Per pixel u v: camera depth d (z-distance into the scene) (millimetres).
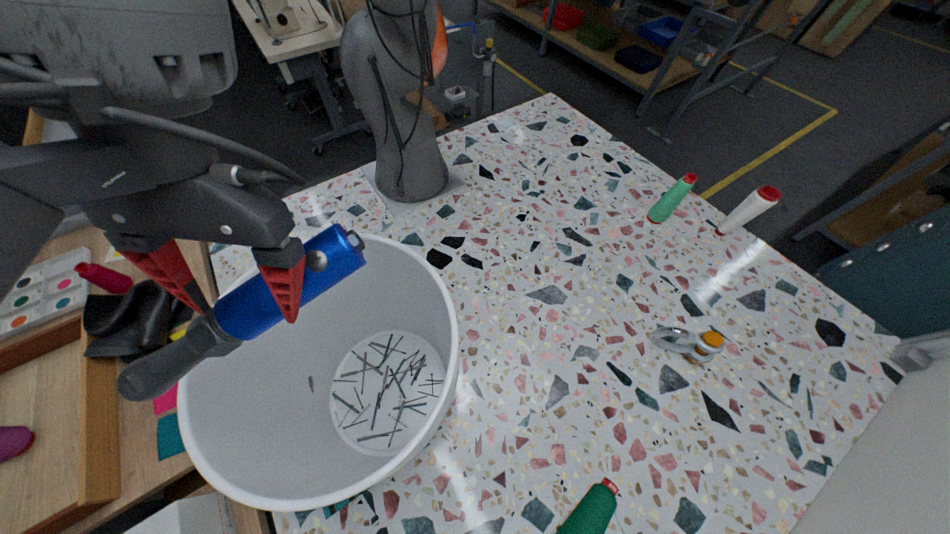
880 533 434
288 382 491
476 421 614
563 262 814
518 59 3198
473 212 906
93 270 744
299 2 2097
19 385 693
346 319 593
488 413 622
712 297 761
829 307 747
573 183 971
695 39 2933
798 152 2422
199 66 122
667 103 2777
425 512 538
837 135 2539
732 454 585
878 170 2315
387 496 550
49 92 90
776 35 3485
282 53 1721
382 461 487
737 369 668
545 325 721
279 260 186
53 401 675
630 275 794
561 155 1043
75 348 738
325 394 615
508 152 1050
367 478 266
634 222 888
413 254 390
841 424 612
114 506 582
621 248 839
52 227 102
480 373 663
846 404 631
